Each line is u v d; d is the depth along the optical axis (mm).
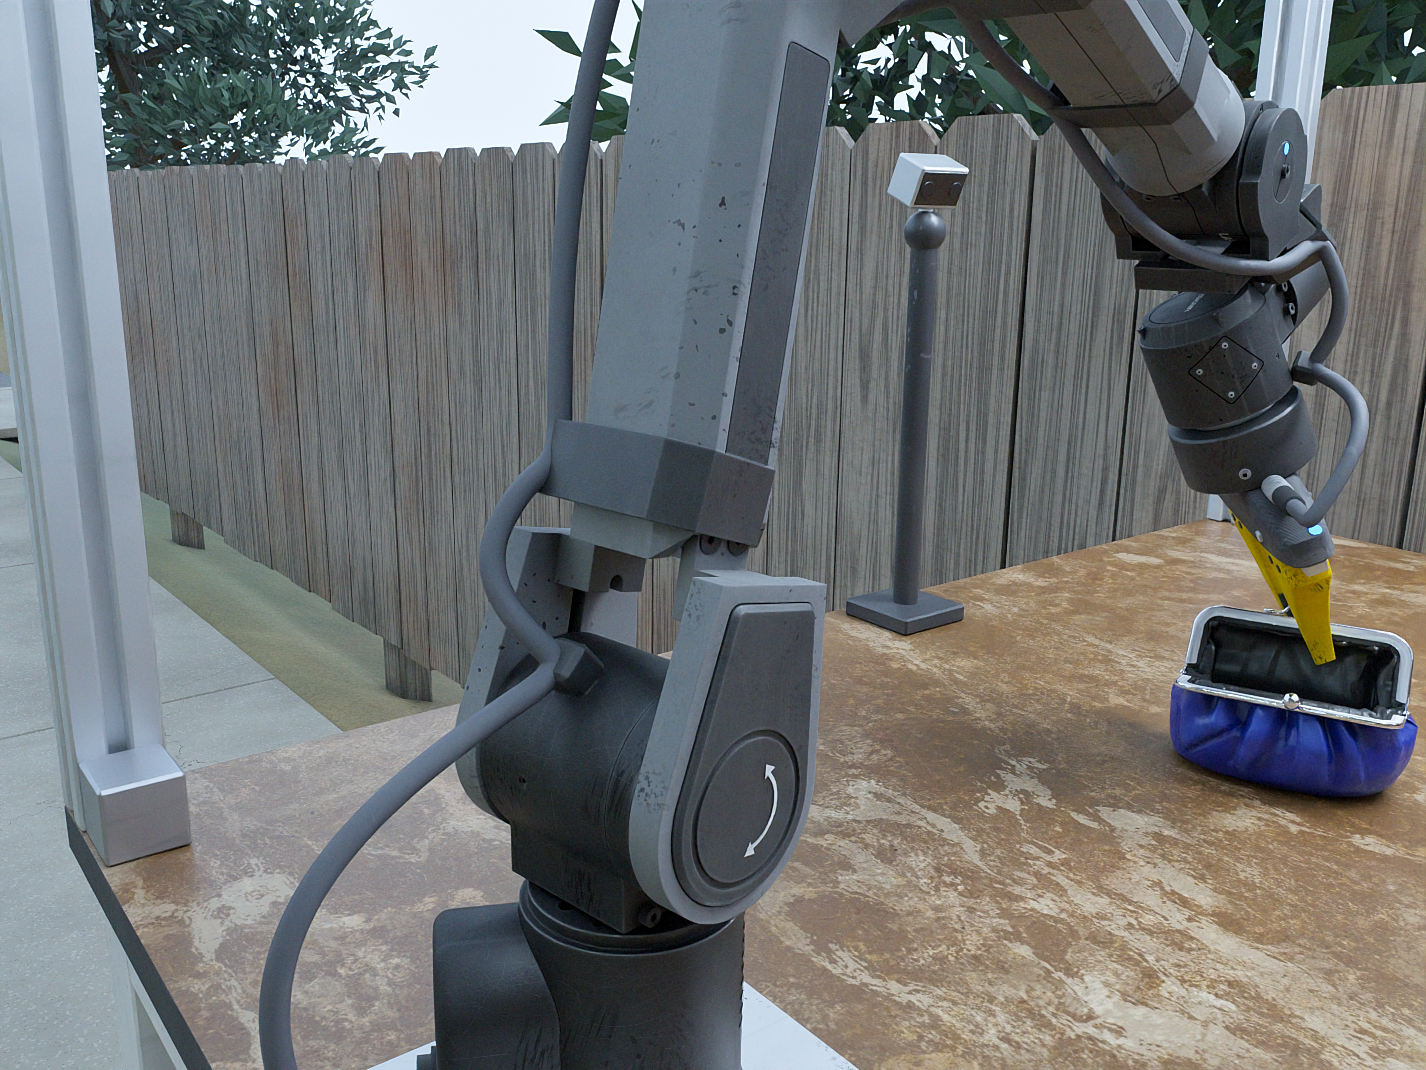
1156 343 581
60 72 500
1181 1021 443
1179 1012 448
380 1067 401
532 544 342
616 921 322
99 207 518
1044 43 453
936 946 486
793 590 316
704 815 302
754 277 308
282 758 645
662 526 310
